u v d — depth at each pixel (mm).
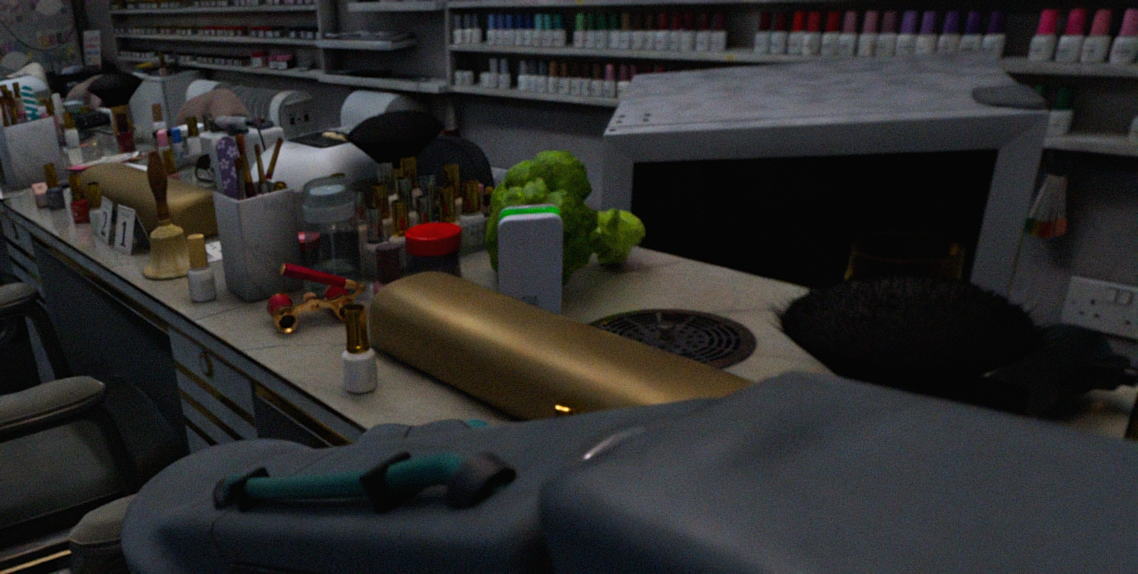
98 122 2501
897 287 561
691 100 1419
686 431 144
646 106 1427
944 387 543
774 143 1229
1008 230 1166
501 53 2735
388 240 1182
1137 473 115
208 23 4290
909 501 118
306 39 3502
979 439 129
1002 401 603
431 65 3029
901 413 139
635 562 126
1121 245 1604
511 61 2710
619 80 2337
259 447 365
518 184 996
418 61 3080
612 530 130
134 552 331
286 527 232
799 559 112
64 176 1958
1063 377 657
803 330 569
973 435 130
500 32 2632
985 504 115
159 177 1234
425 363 882
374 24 3224
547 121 2666
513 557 151
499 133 2852
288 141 1428
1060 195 1629
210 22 4270
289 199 1107
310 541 218
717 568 116
